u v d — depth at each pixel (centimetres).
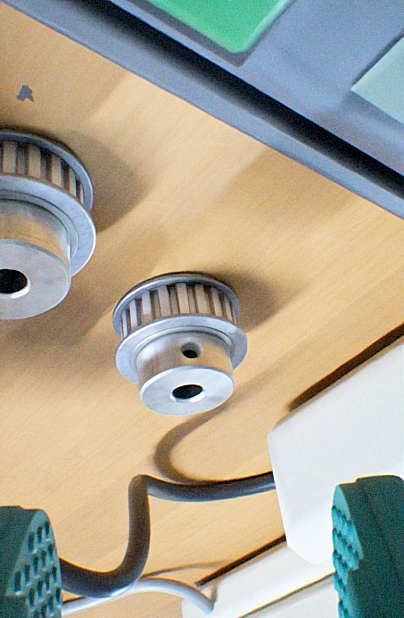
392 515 10.1
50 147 15.0
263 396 25.2
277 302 20.9
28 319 19.7
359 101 9.6
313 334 22.6
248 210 17.7
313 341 22.9
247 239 18.6
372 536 9.7
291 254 19.3
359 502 10.5
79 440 25.6
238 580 37.5
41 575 11.0
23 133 14.6
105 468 27.7
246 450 28.4
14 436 24.7
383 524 9.9
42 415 23.9
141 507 23.3
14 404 23.1
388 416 21.2
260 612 36.0
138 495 23.9
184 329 18.5
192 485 29.8
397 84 9.4
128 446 26.6
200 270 19.2
